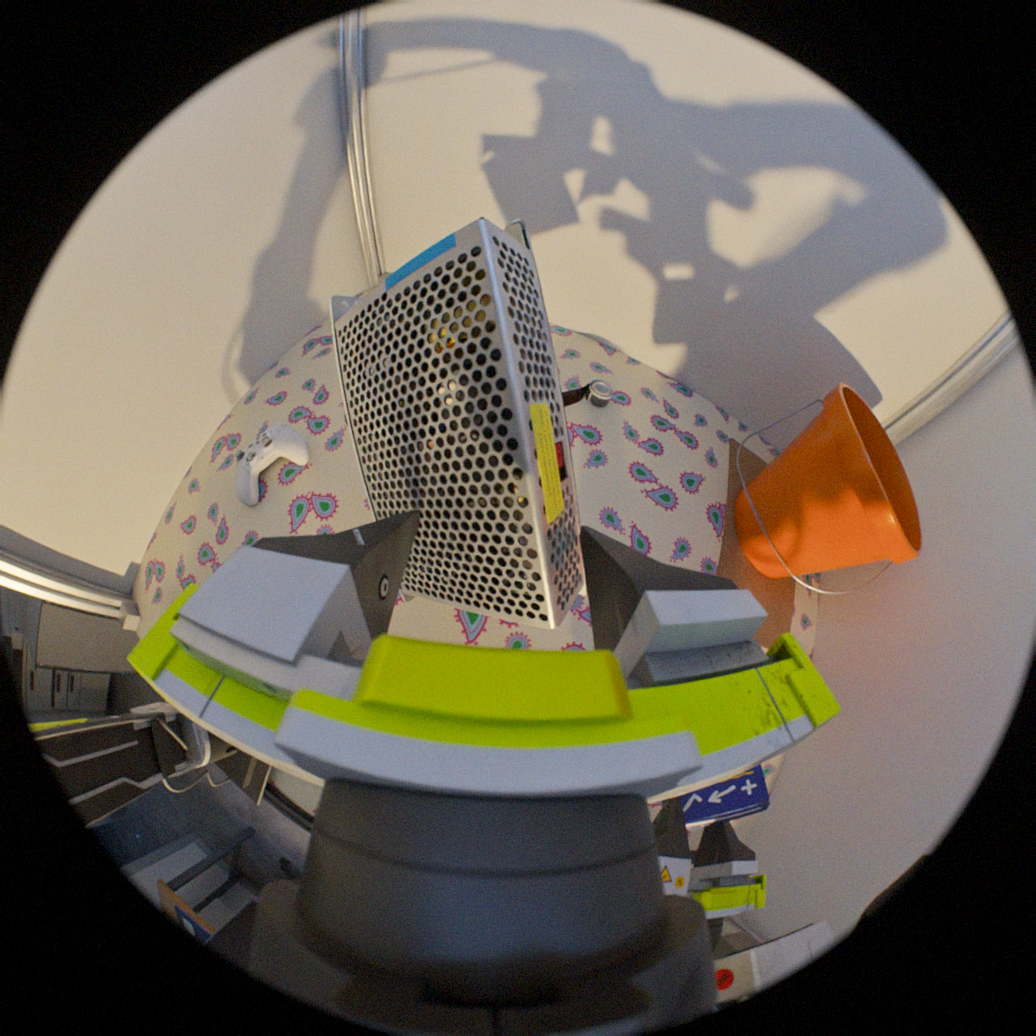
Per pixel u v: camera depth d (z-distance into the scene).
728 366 0.456
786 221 0.172
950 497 0.132
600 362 0.538
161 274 0.123
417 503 0.124
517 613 0.127
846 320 0.225
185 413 0.304
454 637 0.334
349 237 0.422
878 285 0.134
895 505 0.219
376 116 0.171
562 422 0.115
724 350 0.433
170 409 0.267
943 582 0.126
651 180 0.230
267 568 0.054
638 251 0.355
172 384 0.251
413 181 0.325
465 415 0.096
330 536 0.078
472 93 0.141
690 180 0.202
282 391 0.437
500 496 0.101
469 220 0.399
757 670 0.055
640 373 0.544
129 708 0.538
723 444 0.506
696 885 0.069
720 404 0.540
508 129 0.208
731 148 0.121
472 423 0.096
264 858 0.480
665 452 0.472
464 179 0.314
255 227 0.221
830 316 0.243
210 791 0.571
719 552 0.416
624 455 0.457
